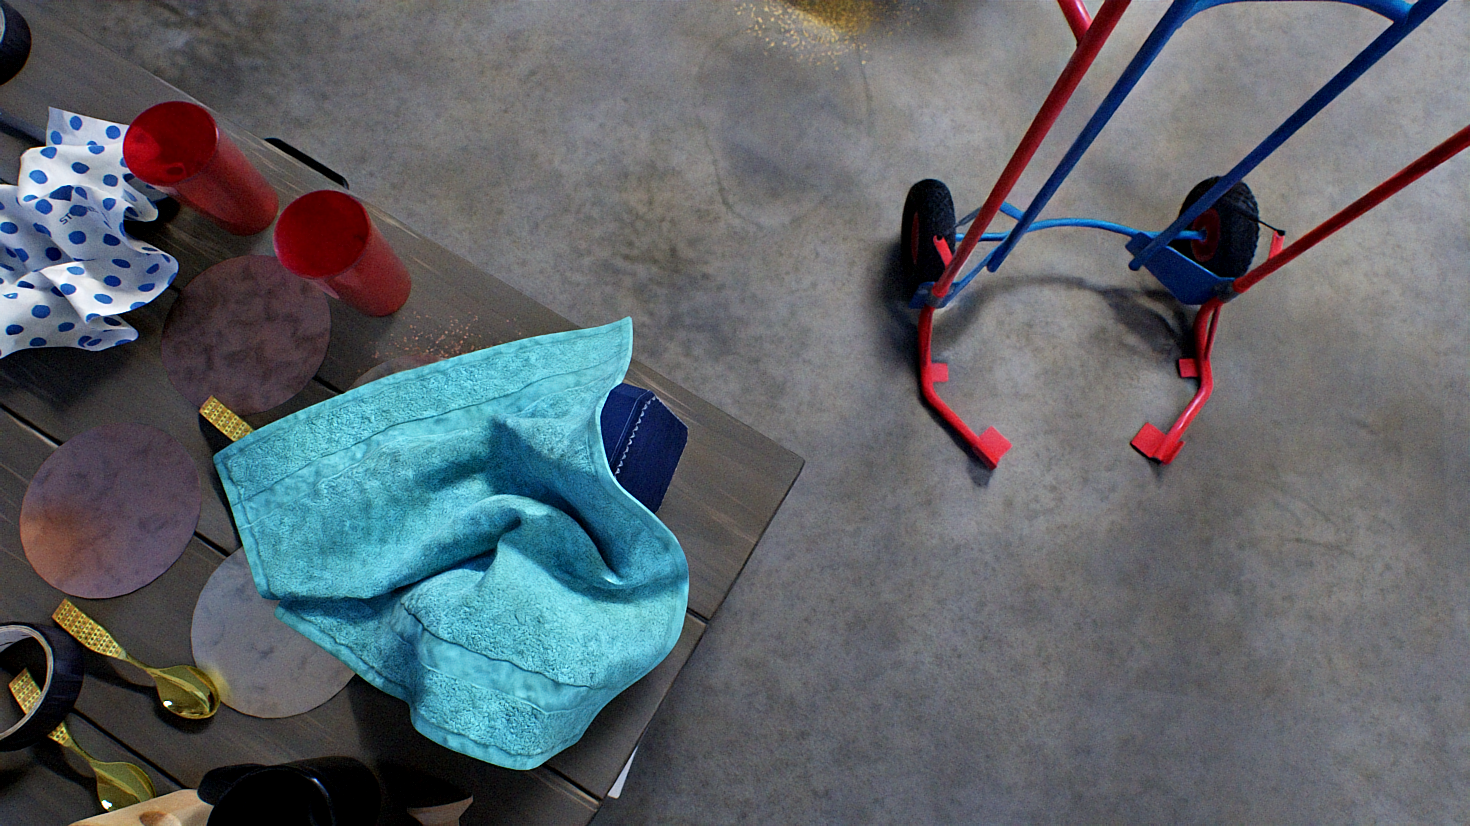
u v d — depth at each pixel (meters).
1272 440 1.560
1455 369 1.595
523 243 1.627
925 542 1.509
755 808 1.407
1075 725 1.443
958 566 1.501
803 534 1.510
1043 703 1.450
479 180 1.655
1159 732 1.442
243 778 0.534
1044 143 1.690
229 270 0.715
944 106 1.705
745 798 1.410
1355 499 1.537
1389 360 1.597
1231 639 1.478
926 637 1.473
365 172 1.656
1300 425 1.567
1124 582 1.498
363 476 0.657
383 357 0.701
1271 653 1.474
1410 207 1.669
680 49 1.726
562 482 0.592
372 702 0.641
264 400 0.691
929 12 1.754
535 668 0.558
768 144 1.681
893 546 1.507
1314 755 1.437
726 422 0.693
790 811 1.406
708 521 0.675
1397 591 1.501
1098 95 1.716
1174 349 1.597
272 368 0.697
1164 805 1.416
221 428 0.673
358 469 0.664
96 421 0.686
